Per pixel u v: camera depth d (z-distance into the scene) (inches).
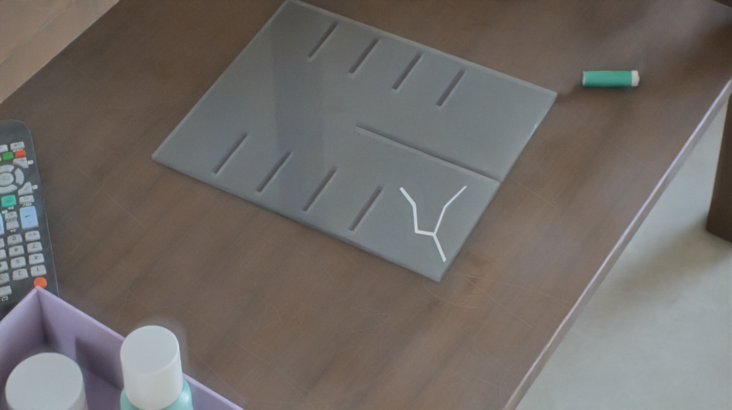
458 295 41.49
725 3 58.80
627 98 46.80
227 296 41.79
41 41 17.66
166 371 33.38
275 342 40.58
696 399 49.19
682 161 45.41
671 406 49.03
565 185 44.28
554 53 48.43
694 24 49.16
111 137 46.48
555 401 49.35
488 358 39.92
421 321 40.89
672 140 45.42
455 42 49.00
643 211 43.60
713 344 50.74
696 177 56.25
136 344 33.81
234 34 49.72
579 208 43.61
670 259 53.46
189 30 49.96
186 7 50.82
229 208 44.16
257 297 41.72
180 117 46.99
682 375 49.89
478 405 38.87
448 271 42.11
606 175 44.50
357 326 40.86
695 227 54.49
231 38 49.58
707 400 49.14
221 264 42.63
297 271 42.33
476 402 38.94
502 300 41.30
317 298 41.61
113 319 41.37
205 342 40.68
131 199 44.57
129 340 33.90
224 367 40.06
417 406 38.93
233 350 40.45
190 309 41.51
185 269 42.55
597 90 47.12
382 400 39.10
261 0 50.92
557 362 50.46
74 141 46.42
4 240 42.32
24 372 38.06
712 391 49.39
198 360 40.26
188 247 43.13
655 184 44.16
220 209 44.14
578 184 44.29
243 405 39.16
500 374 39.54
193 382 37.07
